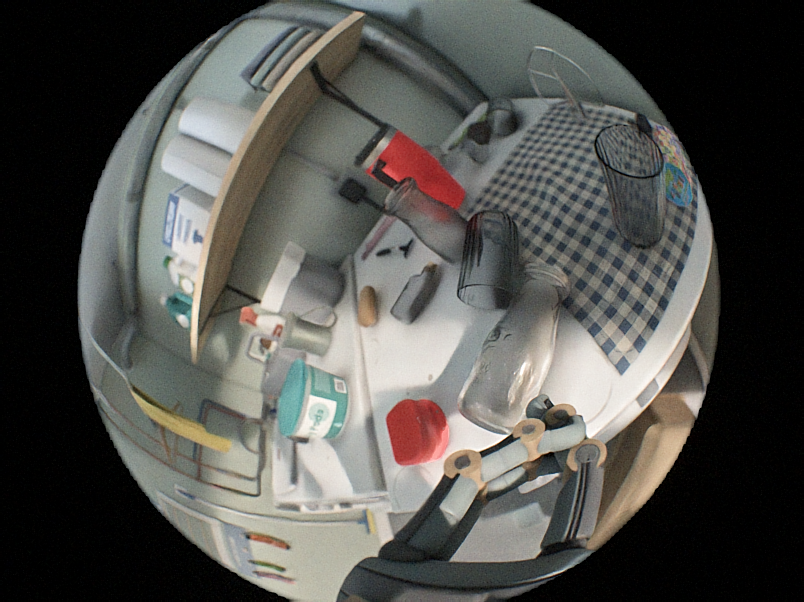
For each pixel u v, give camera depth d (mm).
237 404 1222
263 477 952
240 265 858
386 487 268
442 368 279
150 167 410
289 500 442
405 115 649
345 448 353
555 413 77
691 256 61
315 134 632
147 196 483
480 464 63
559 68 217
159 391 779
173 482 421
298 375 382
